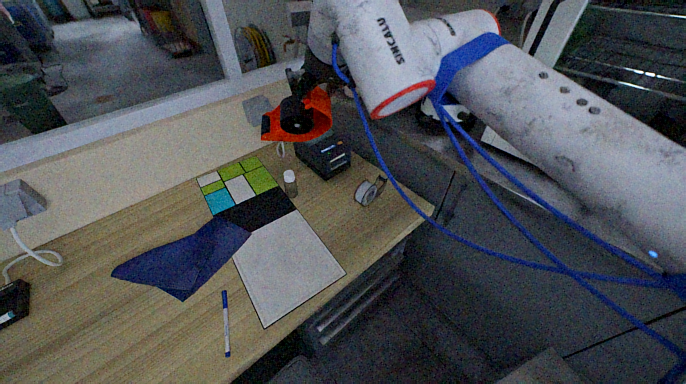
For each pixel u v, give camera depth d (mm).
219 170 941
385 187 861
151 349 543
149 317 588
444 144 736
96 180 741
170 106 792
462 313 1048
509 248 730
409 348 1177
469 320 1033
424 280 1152
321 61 393
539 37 494
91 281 653
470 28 295
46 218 713
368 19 265
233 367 517
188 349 541
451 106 730
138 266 667
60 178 686
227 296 618
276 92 955
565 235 596
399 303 1318
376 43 265
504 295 827
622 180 212
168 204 832
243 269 664
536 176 634
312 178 901
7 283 641
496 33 315
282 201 826
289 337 1059
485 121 300
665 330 531
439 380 1092
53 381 508
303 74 449
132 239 740
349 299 793
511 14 905
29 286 646
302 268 662
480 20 308
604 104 230
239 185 883
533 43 505
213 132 884
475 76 284
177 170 875
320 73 417
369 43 268
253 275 652
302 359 771
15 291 615
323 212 792
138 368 520
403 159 892
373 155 1012
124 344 551
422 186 883
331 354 1168
